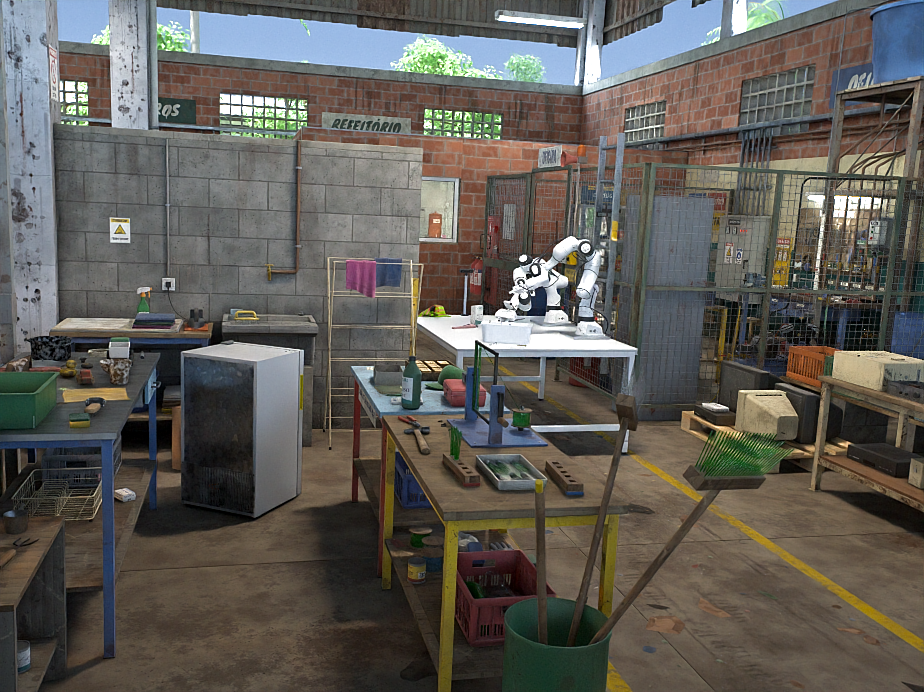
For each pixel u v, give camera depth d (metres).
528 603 2.660
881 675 3.360
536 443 3.412
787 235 10.915
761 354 7.391
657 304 7.146
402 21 16.823
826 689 3.237
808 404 6.153
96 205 5.942
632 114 15.439
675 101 13.794
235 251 6.202
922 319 7.942
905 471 5.178
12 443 3.019
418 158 6.394
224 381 4.592
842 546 4.673
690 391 7.349
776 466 5.958
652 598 3.920
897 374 5.110
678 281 7.155
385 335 6.556
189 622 3.509
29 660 2.829
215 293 6.218
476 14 17.131
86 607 3.601
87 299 6.028
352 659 3.279
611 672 3.274
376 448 6.105
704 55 12.892
